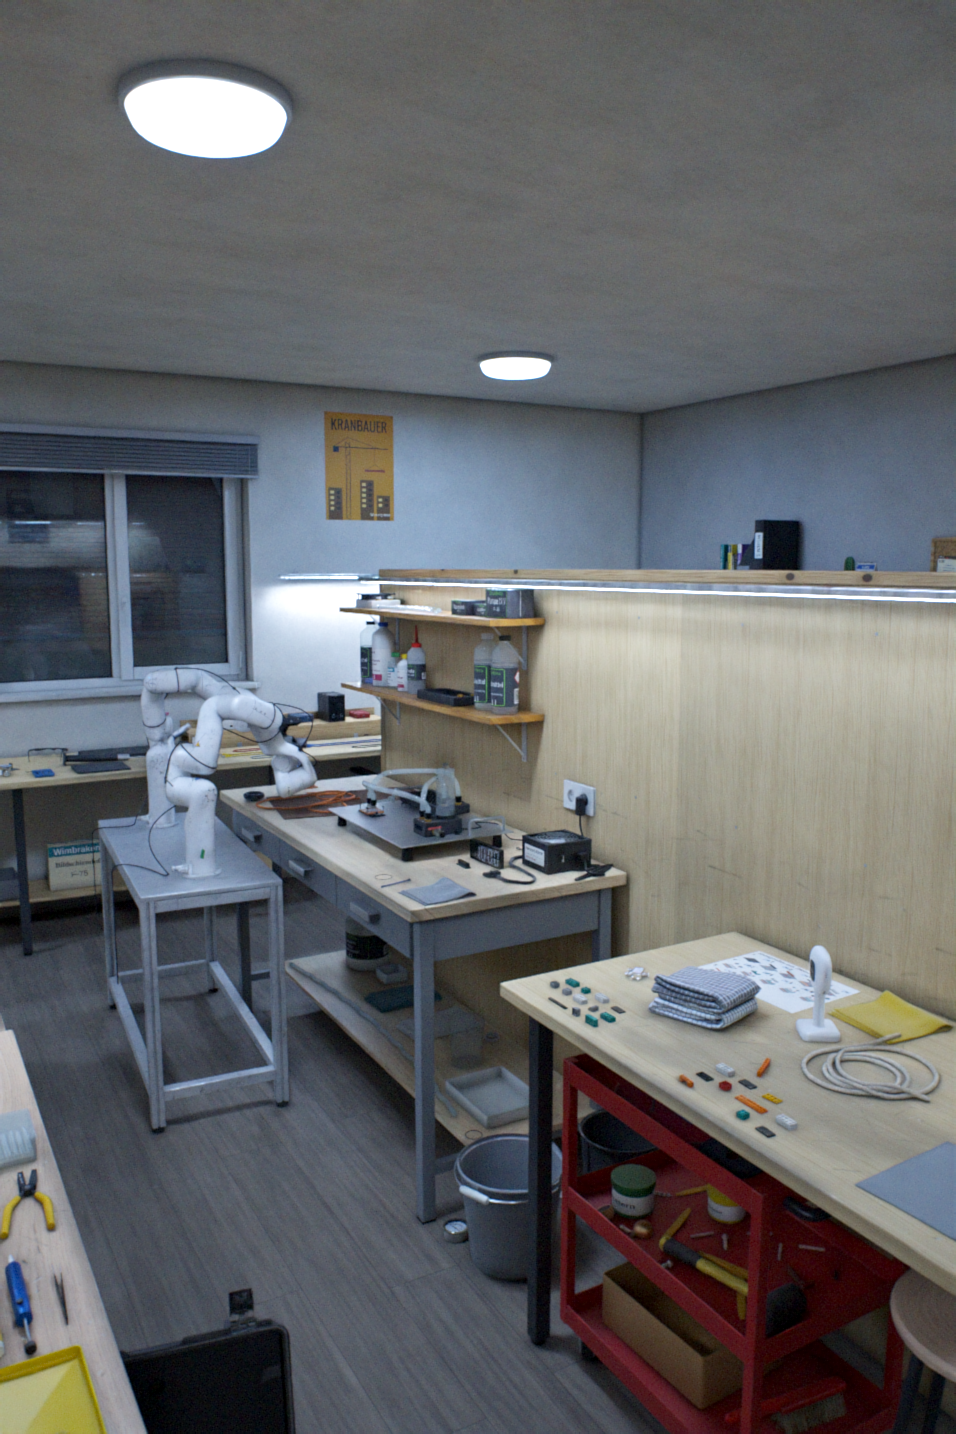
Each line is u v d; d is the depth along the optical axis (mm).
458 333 4635
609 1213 2268
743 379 5762
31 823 5488
